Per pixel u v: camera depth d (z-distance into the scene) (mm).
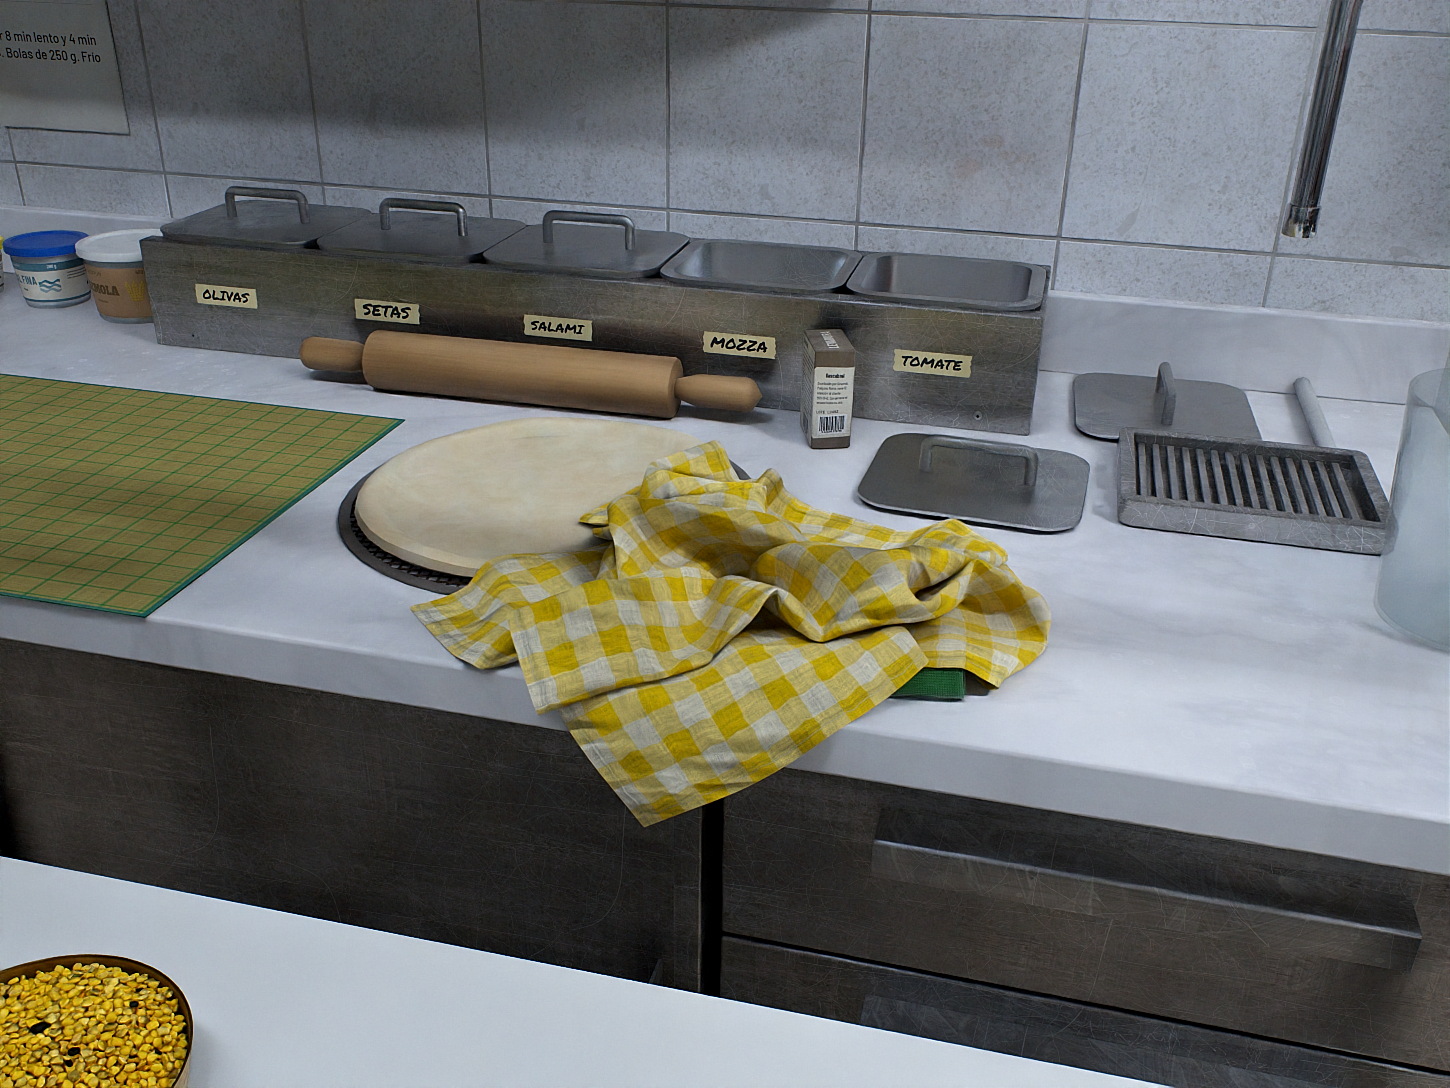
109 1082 625
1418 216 1236
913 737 779
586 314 1258
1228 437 1142
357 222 1397
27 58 1520
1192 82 1235
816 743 788
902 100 1306
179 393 1266
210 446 1146
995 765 773
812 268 1347
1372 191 1237
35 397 1246
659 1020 721
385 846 1015
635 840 951
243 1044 702
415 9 1387
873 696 795
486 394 1243
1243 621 905
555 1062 695
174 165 1535
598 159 1407
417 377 1247
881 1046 708
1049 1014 897
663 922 978
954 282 1317
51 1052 633
